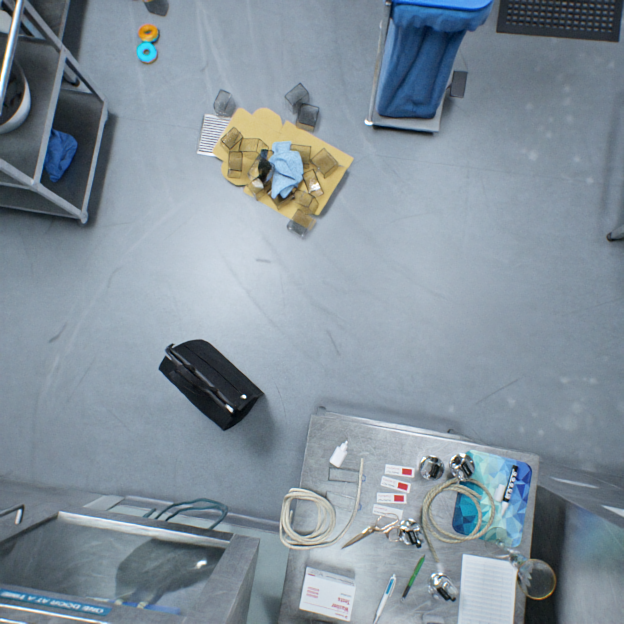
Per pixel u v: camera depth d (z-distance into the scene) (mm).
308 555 1452
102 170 2560
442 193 2478
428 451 1471
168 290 2477
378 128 2529
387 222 2473
